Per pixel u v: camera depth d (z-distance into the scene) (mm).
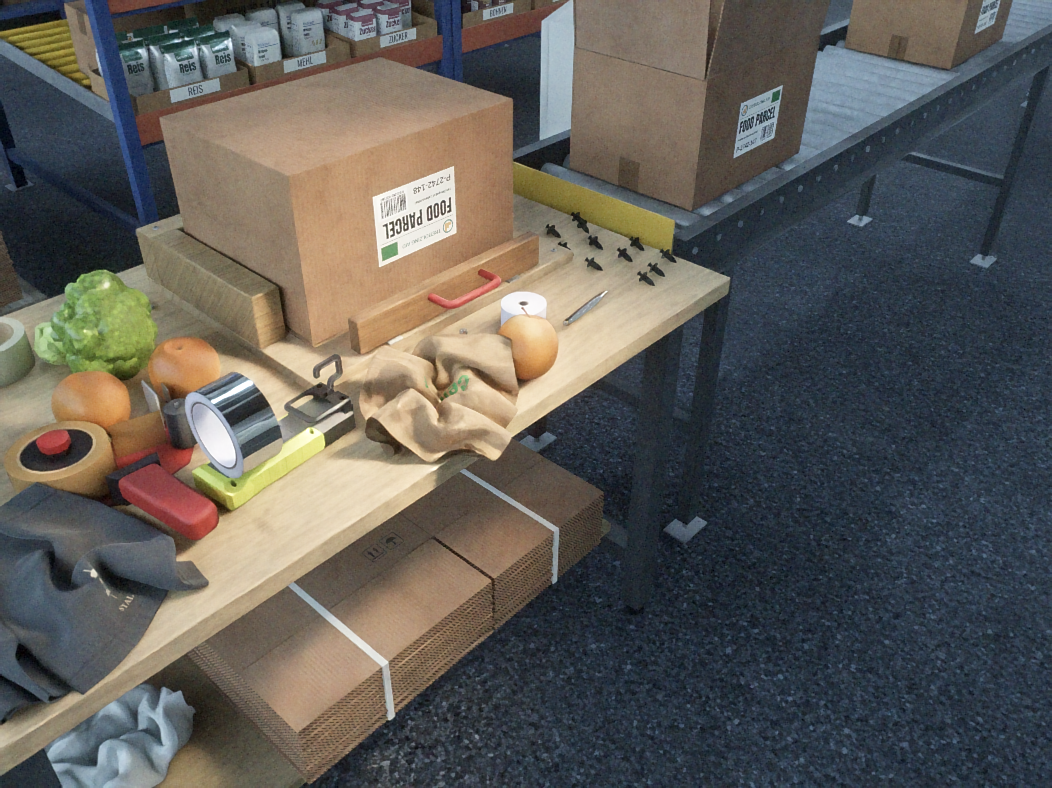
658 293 1458
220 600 944
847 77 2426
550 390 1245
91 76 2908
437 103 1364
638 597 1896
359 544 1644
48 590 897
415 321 1320
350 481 1093
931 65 2508
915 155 3221
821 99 2323
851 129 2148
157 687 1558
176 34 2912
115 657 877
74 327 1157
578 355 1314
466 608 1555
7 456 1036
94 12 2578
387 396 1194
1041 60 2829
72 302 1177
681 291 1464
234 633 1482
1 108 3478
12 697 823
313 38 3256
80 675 856
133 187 2892
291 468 1095
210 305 1332
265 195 1200
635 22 1652
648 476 1716
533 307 1308
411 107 1349
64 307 1179
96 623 889
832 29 2686
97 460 1034
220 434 1055
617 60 1718
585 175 1887
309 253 1217
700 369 1884
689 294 1457
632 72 1707
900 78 2424
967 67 2505
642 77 1697
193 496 1004
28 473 1013
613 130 1794
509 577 1626
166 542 967
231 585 960
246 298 1245
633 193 1815
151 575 937
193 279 1333
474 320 1387
